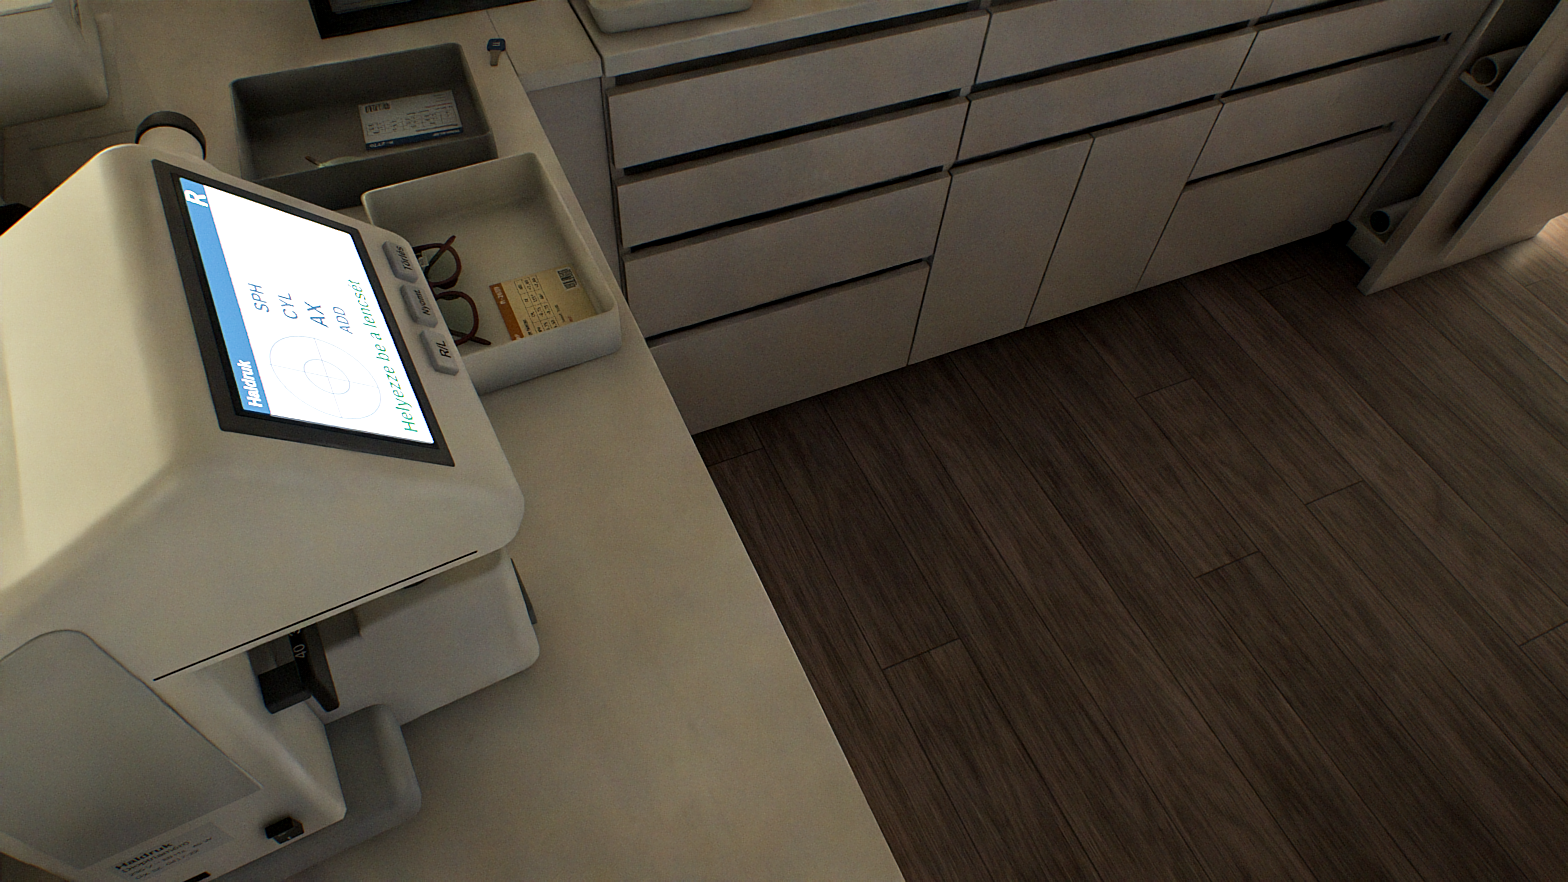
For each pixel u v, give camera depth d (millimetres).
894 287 1763
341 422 398
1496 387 2146
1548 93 1918
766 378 1811
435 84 1115
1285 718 1675
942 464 1952
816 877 649
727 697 718
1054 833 1544
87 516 348
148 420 354
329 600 431
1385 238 2255
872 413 2019
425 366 470
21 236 434
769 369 1794
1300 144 1960
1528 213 2239
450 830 655
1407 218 2140
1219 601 1801
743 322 1662
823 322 1754
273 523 379
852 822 671
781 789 681
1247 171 1966
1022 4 1398
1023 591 1794
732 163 1388
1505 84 1876
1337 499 1949
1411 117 2084
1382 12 1745
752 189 1441
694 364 1693
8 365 401
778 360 1785
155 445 348
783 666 735
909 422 2010
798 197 1493
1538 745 1669
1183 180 1885
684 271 1512
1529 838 1576
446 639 631
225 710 457
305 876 634
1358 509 1937
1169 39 1637
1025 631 1747
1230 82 1717
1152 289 2273
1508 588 1848
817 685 1668
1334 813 1584
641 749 693
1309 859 1540
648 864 649
